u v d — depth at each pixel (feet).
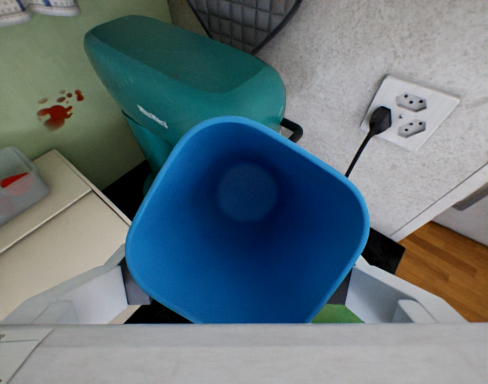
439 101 0.916
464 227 4.552
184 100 0.766
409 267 4.395
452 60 0.838
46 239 1.113
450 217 4.578
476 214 4.227
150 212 0.240
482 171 1.012
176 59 0.859
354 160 1.071
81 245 1.133
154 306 1.413
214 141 0.269
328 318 1.346
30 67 1.179
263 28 1.134
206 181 0.428
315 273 0.263
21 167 1.339
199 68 0.820
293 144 0.209
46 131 1.383
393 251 1.587
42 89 1.263
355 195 0.215
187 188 0.327
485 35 0.750
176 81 0.778
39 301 0.202
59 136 1.452
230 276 0.336
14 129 1.261
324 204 0.298
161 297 0.236
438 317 0.191
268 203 0.541
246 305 0.291
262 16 1.100
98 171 1.796
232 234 0.474
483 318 3.895
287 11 1.007
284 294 0.291
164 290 0.245
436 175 1.146
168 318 1.375
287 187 0.454
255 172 0.531
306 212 0.360
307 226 0.340
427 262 4.443
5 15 0.909
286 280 0.308
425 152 1.108
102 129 1.643
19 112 1.239
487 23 0.731
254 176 0.533
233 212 0.547
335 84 1.172
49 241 1.111
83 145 1.599
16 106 1.217
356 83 1.104
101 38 0.972
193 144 0.232
